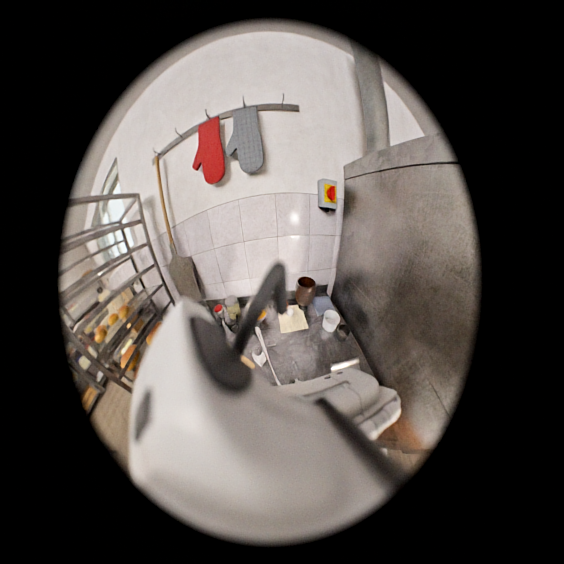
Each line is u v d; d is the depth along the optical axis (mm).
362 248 340
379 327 256
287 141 313
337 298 589
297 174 397
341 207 461
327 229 525
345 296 502
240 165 335
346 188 348
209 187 391
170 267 510
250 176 395
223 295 691
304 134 289
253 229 516
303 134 290
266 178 405
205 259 565
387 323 218
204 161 295
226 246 544
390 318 207
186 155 276
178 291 601
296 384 96
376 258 269
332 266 636
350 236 409
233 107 198
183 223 447
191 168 320
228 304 540
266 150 336
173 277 546
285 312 54
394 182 118
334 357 355
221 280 637
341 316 515
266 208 472
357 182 270
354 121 190
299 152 340
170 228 441
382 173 146
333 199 371
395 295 190
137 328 442
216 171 331
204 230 487
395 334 177
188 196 387
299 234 539
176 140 209
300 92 158
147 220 370
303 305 558
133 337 383
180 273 539
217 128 226
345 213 408
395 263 184
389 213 173
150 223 387
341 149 302
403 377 108
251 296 676
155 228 413
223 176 358
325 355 374
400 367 130
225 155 327
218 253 557
